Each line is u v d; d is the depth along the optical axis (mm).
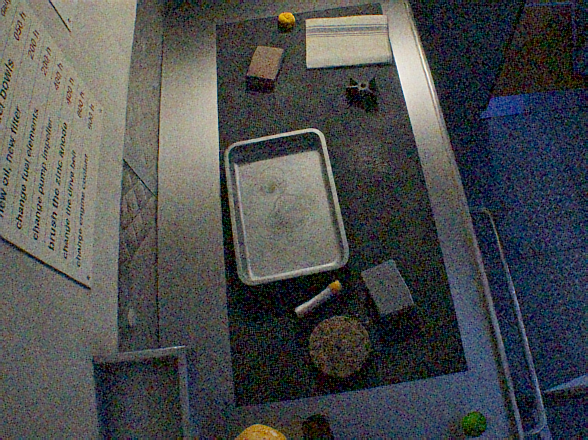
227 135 1072
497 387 852
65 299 571
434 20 1501
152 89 1079
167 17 1230
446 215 989
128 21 919
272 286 934
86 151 682
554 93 2170
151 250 944
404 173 1026
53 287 548
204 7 1240
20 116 517
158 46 1158
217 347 890
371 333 894
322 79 1129
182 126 1088
